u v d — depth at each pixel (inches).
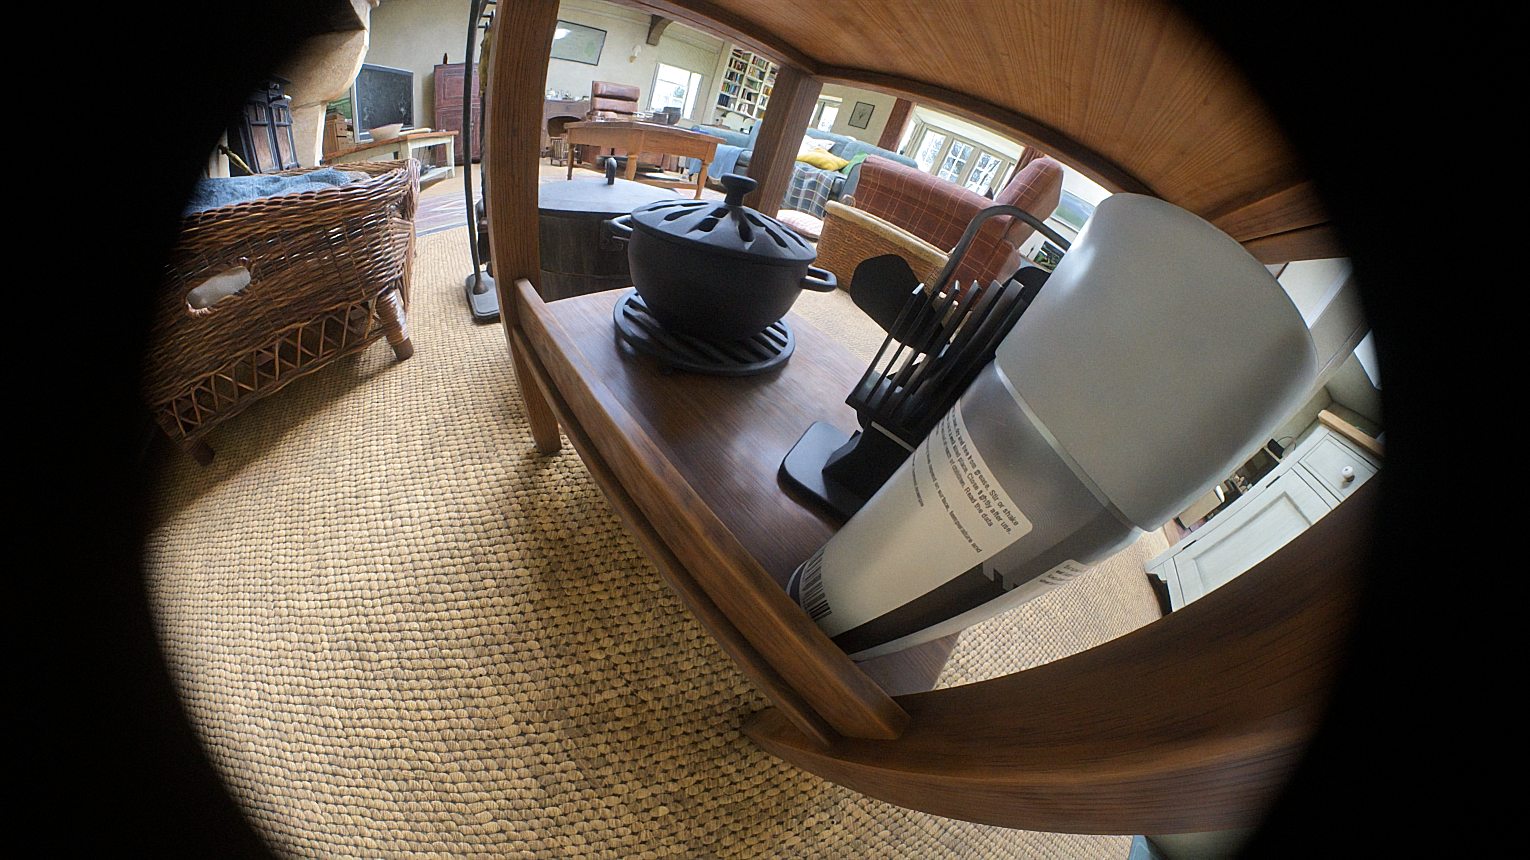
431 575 10.11
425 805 4.64
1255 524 11.93
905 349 38.79
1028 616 17.31
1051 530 2.15
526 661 9.75
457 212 39.05
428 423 14.31
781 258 8.12
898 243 37.83
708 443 8.80
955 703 3.46
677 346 10.13
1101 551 1.98
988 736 2.46
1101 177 4.67
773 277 8.64
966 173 155.01
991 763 2.09
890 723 3.85
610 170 13.27
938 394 6.02
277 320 7.23
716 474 8.21
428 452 13.33
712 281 8.20
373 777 4.19
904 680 5.96
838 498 8.34
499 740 7.51
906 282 6.74
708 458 8.47
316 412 11.21
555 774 7.50
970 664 14.31
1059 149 5.07
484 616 10.14
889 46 4.94
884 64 6.23
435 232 31.81
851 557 4.53
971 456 2.76
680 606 13.13
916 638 4.01
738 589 5.00
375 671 6.70
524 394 12.23
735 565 4.96
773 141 11.06
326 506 9.06
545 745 8.06
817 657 4.33
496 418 16.11
